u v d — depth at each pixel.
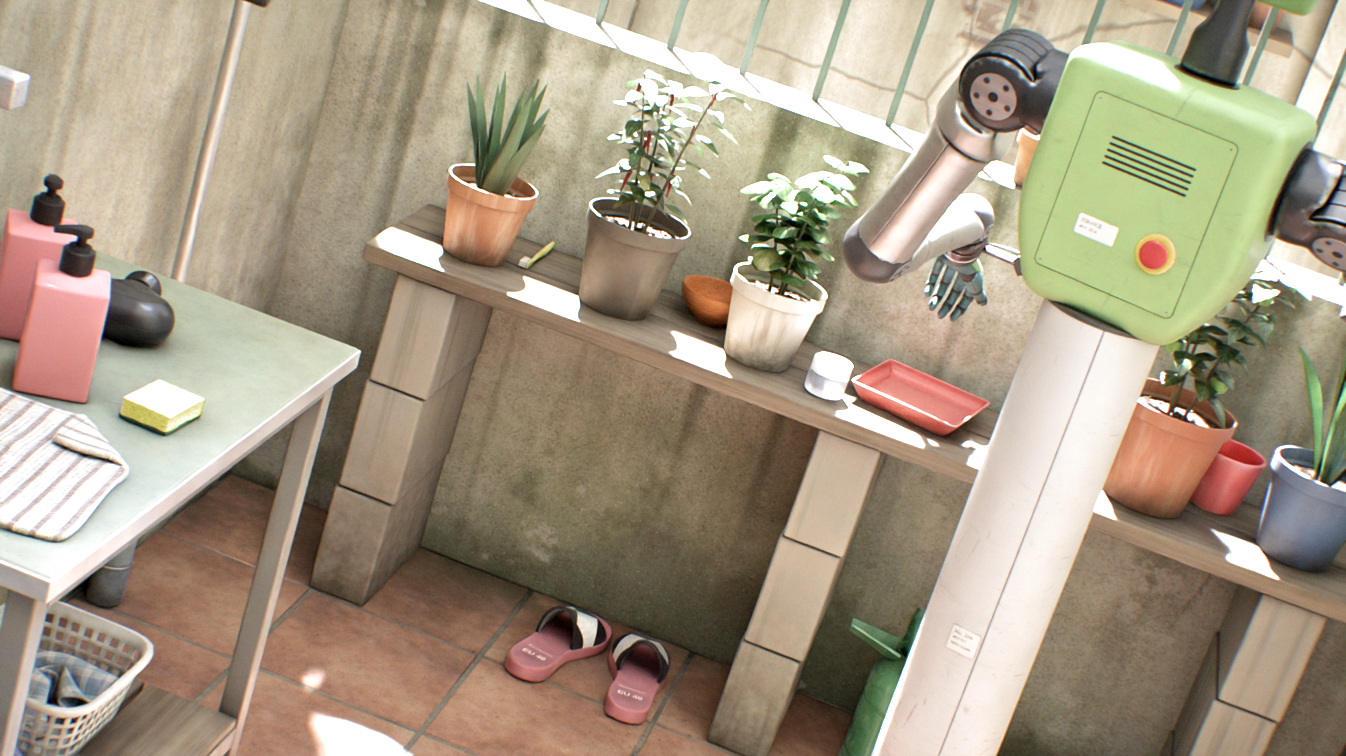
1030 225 2.790
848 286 3.789
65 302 2.441
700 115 3.763
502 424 4.001
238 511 4.018
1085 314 2.786
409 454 3.734
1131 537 3.478
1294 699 3.816
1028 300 3.727
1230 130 2.659
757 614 3.667
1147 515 3.530
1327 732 3.819
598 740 3.656
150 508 2.325
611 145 3.813
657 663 3.907
